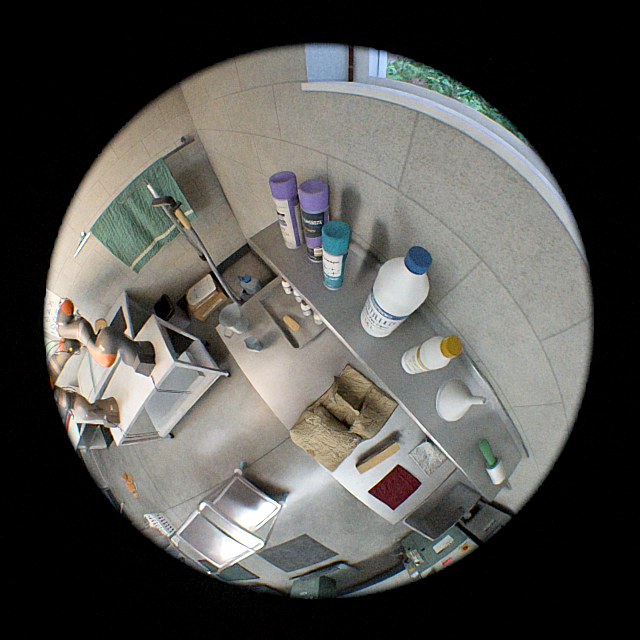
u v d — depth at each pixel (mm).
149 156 634
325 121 272
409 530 1115
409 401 430
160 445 1507
